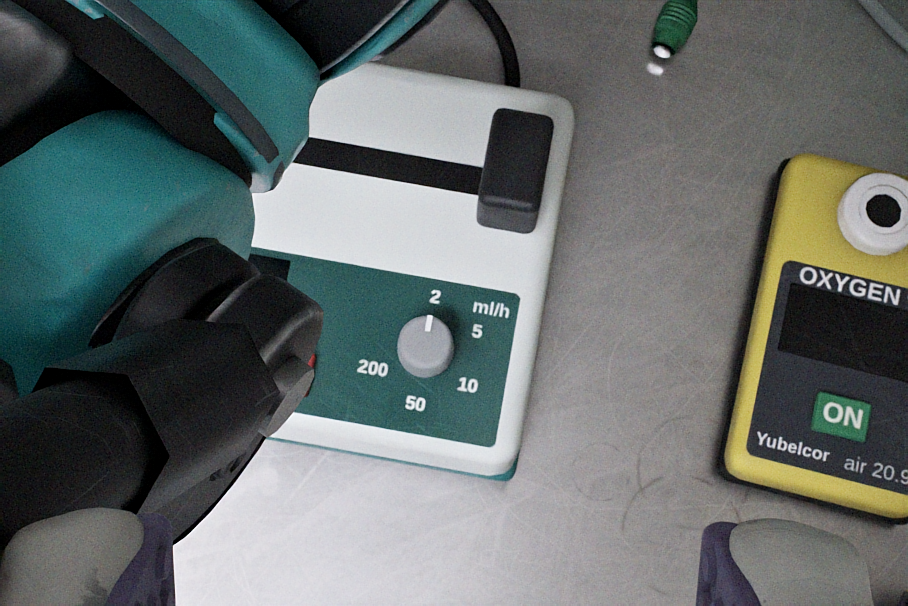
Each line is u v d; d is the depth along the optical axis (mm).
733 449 571
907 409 572
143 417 145
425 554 584
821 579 113
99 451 136
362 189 557
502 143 527
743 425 571
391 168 559
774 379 574
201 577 581
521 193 522
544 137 528
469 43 640
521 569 583
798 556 115
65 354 213
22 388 206
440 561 584
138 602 112
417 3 257
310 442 570
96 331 219
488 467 548
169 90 233
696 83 637
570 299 612
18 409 133
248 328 174
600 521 589
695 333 609
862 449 567
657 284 614
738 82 638
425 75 571
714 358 606
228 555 583
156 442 146
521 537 587
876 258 587
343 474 592
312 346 190
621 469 594
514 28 642
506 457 537
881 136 632
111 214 215
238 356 168
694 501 591
